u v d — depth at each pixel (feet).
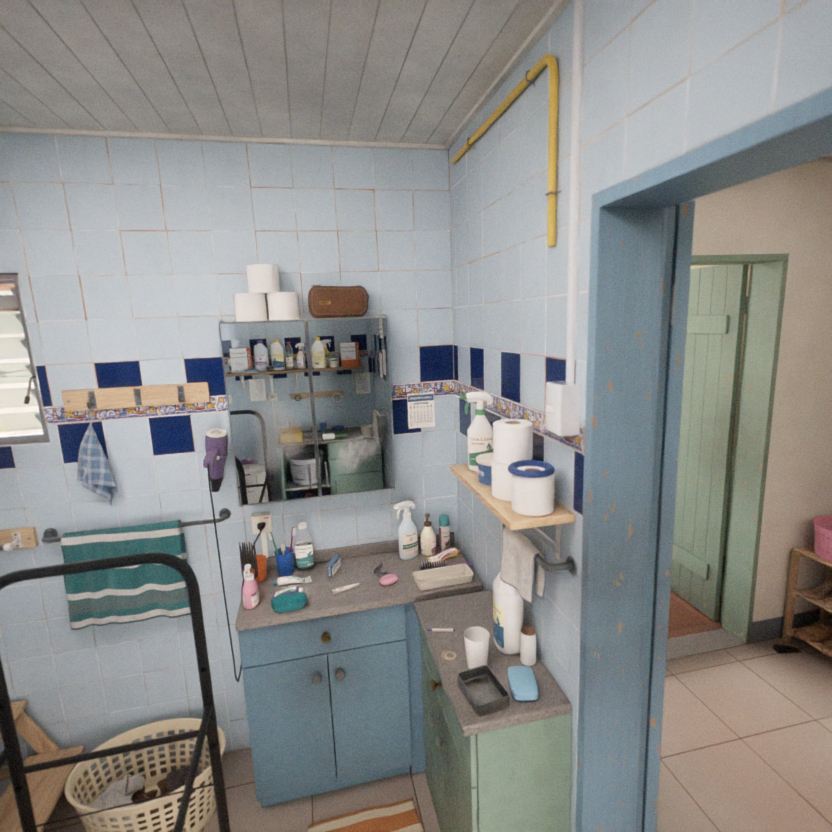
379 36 3.839
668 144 2.664
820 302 8.026
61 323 5.739
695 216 7.268
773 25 2.058
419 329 6.668
